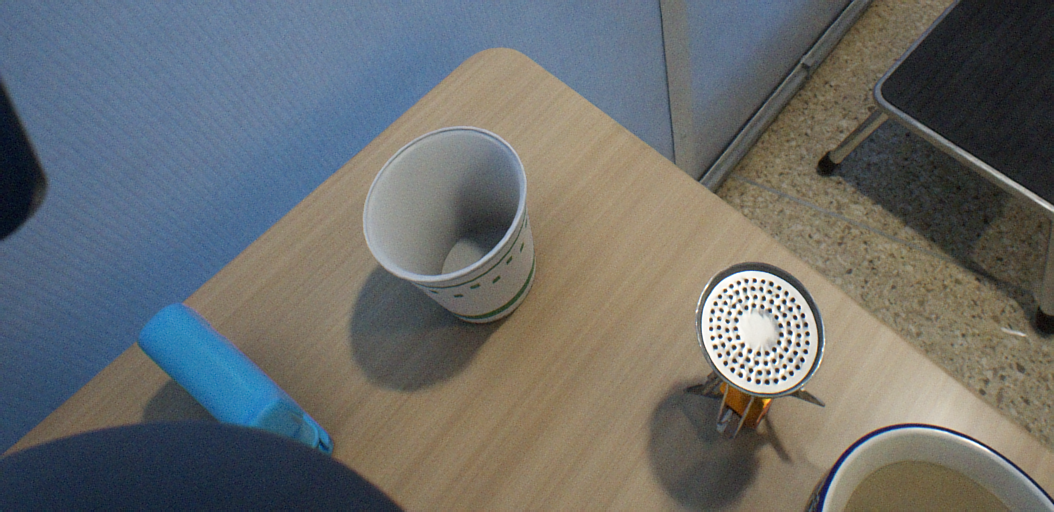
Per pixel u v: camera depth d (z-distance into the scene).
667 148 1.037
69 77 0.387
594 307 0.424
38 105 0.383
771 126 1.335
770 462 0.373
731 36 1.026
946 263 1.167
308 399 0.414
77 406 0.429
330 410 0.409
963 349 1.097
